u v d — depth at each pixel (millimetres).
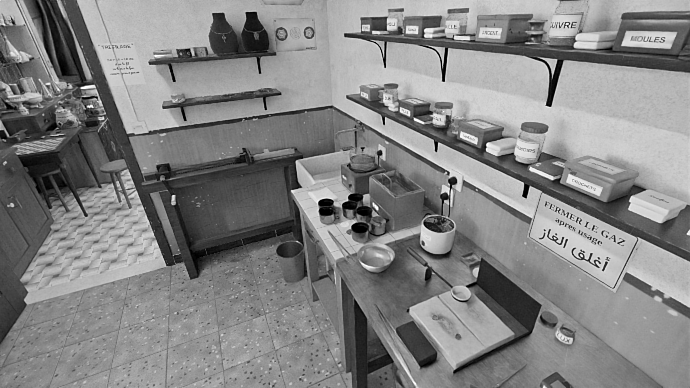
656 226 676
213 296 2369
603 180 753
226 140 2437
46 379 1853
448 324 1038
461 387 893
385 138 1975
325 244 1471
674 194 765
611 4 793
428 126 1313
